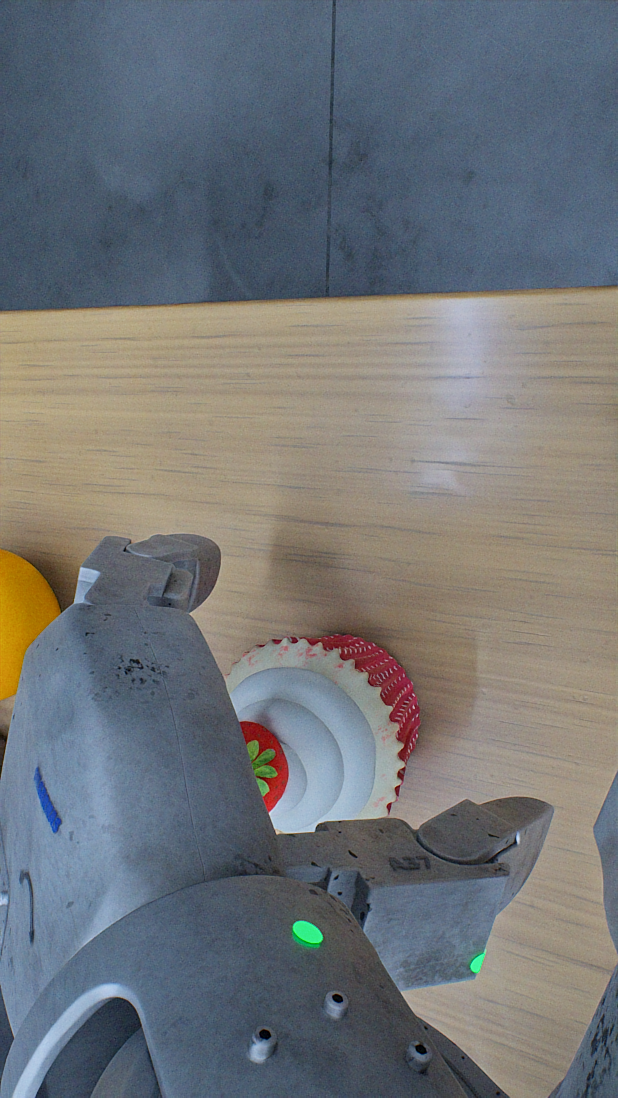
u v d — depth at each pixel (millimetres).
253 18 1248
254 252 1301
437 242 1168
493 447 267
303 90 1227
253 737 238
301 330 292
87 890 129
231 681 276
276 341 298
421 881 163
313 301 291
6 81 1480
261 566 314
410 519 284
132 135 1374
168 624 179
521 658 272
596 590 259
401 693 276
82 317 336
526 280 1120
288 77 1235
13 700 386
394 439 282
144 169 1373
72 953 126
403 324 275
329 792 248
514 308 258
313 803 250
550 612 266
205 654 174
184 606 217
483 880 169
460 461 273
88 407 341
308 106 1227
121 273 1423
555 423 257
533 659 271
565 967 280
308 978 107
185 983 105
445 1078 101
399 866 166
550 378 256
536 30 1072
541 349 256
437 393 273
